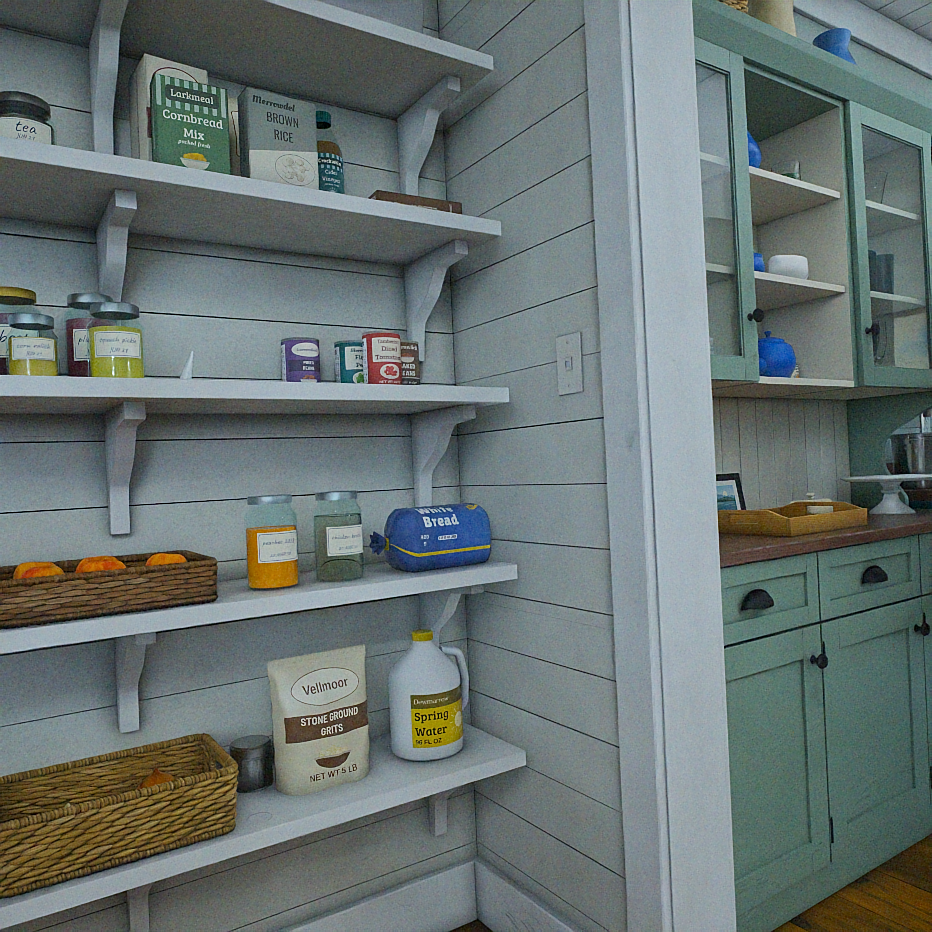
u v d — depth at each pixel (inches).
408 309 68.11
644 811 51.76
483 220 60.06
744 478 91.87
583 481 56.89
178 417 57.58
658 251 51.92
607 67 52.07
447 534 59.63
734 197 73.23
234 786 48.92
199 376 58.51
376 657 66.04
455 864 69.56
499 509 66.09
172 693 56.74
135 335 47.30
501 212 64.25
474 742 63.20
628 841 53.16
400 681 59.96
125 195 47.84
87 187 47.13
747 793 64.08
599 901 57.11
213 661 58.45
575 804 59.04
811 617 69.24
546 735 61.74
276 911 60.56
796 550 67.23
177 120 49.52
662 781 50.94
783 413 96.52
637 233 51.13
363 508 65.77
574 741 58.84
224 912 58.34
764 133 91.24
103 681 54.20
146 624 45.60
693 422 53.36
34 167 43.80
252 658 60.11
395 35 56.17
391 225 57.23
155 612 45.92
